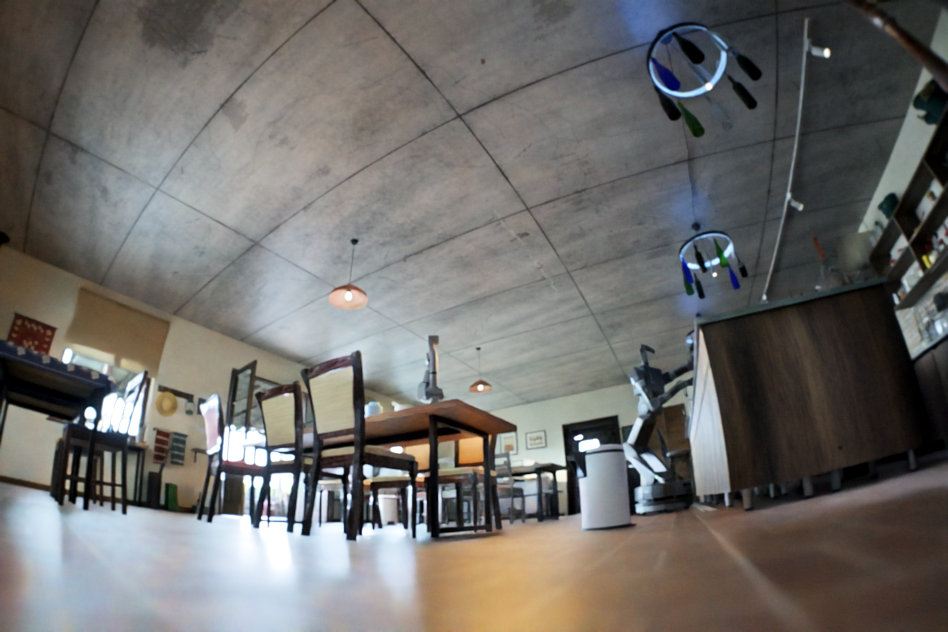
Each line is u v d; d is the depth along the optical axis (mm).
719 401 1533
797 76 1610
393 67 2118
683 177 2904
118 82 1735
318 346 6420
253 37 1742
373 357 6925
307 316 5447
